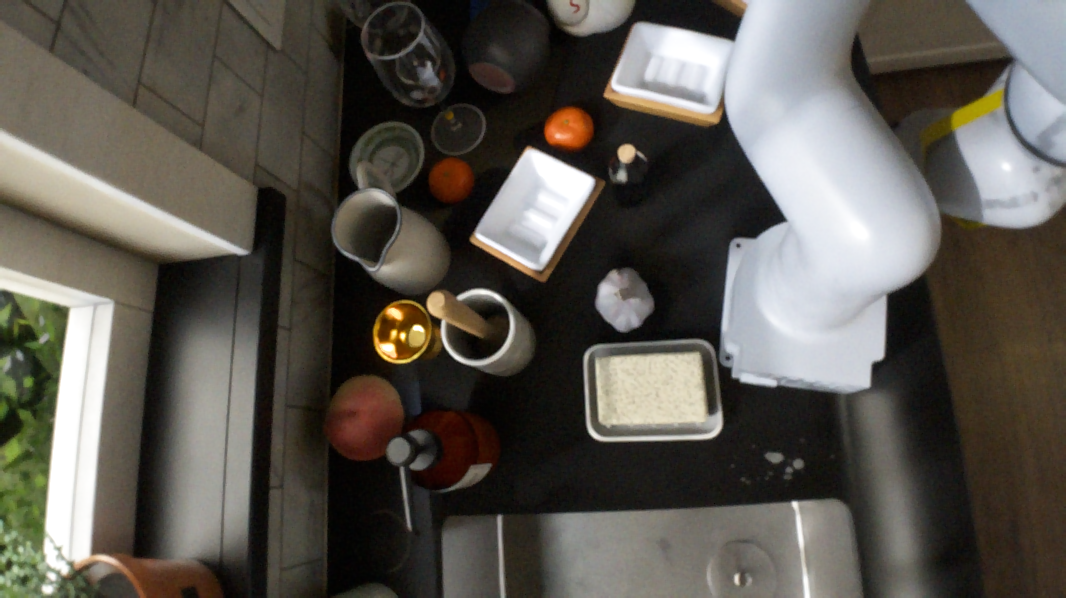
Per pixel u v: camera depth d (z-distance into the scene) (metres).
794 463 0.544
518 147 0.712
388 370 0.672
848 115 0.342
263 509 0.511
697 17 0.702
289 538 0.576
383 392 0.606
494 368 0.575
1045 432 1.214
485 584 0.751
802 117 0.351
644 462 0.578
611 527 0.798
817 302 0.416
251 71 0.612
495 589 0.786
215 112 0.550
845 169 0.335
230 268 0.571
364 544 0.622
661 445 0.579
